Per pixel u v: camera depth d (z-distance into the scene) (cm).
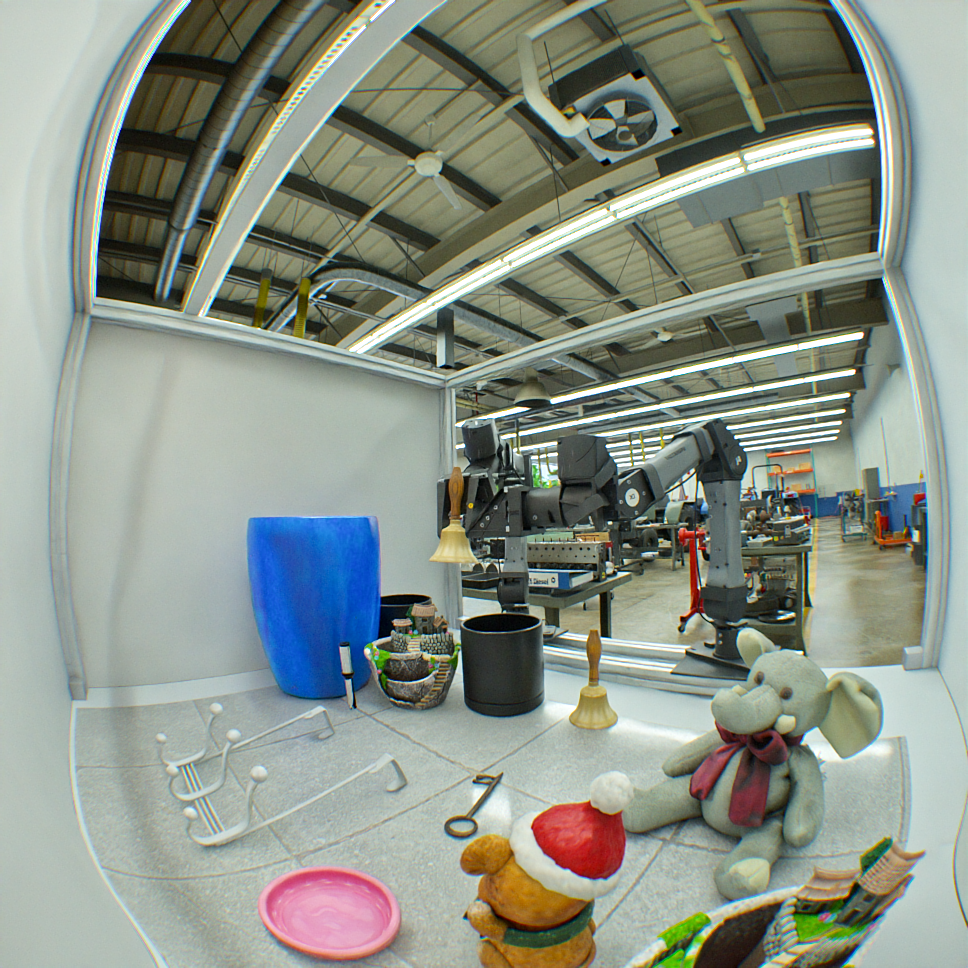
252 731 54.6
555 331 933.0
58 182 18.1
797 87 229.7
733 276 665.9
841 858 18.0
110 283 386.8
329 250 529.1
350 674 67.7
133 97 186.2
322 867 25.4
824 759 36.7
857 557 584.5
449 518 73.6
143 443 70.1
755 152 233.6
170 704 57.1
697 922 12.6
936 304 40.3
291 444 97.8
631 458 1426.9
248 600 84.7
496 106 316.7
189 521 76.7
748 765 30.2
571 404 1128.5
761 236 540.0
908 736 31.7
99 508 61.3
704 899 21.2
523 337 680.5
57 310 39.4
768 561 704.1
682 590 551.5
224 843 26.4
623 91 218.6
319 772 46.1
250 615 84.5
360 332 697.6
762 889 18.2
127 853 15.9
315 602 69.4
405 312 510.3
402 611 90.8
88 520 59.0
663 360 949.5
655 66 274.7
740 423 1308.8
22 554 30.3
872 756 32.3
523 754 53.2
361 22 138.7
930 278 39.5
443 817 38.8
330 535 72.3
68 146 14.8
